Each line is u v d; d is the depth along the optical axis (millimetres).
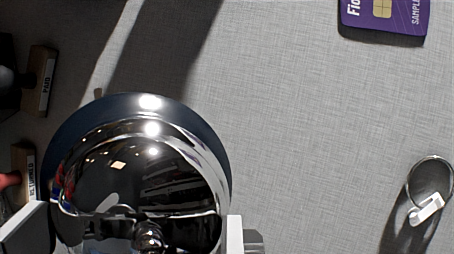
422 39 191
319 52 214
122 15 262
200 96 244
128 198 115
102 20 269
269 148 230
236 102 236
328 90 214
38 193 313
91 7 273
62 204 118
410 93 197
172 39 248
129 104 147
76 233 115
